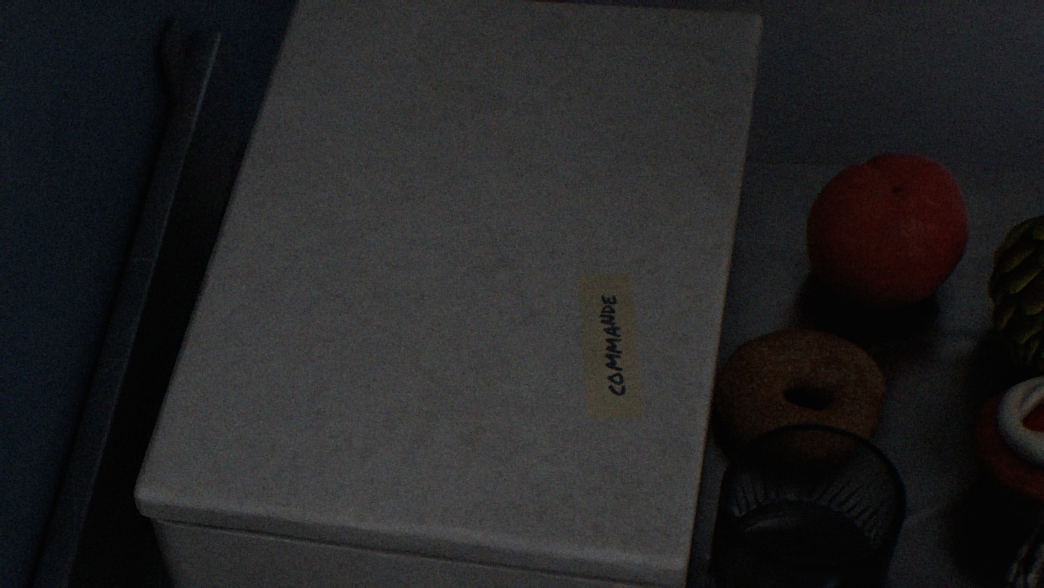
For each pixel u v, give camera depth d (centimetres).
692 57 97.0
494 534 82.7
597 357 87.2
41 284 88.6
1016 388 91.1
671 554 80.7
